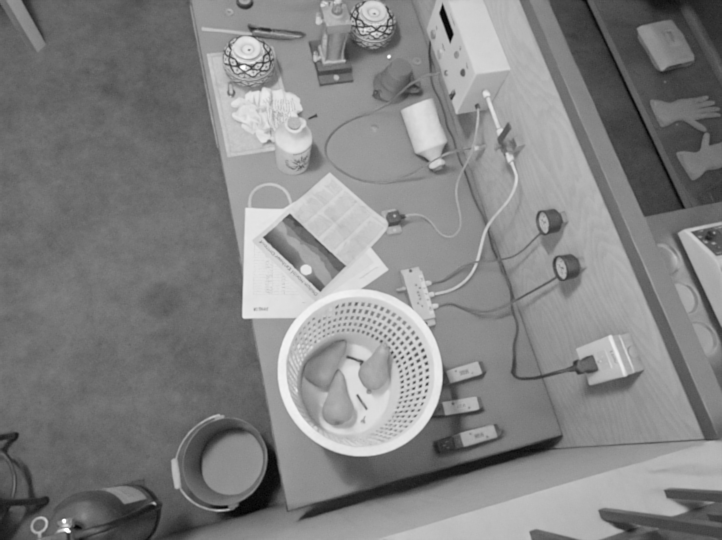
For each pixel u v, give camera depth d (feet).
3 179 7.222
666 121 8.141
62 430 6.291
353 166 4.759
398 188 4.741
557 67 3.424
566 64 3.432
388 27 4.975
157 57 8.168
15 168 7.295
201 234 7.309
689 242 4.598
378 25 4.943
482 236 4.429
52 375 6.477
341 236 4.514
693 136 8.209
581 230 3.537
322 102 4.944
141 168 7.524
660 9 9.037
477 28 4.090
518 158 4.129
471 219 4.727
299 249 4.404
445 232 4.653
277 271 4.338
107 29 8.224
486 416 4.162
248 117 4.739
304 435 3.949
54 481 6.106
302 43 5.140
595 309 3.549
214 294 7.053
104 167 7.460
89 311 6.783
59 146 7.482
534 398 4.257
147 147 7.644
